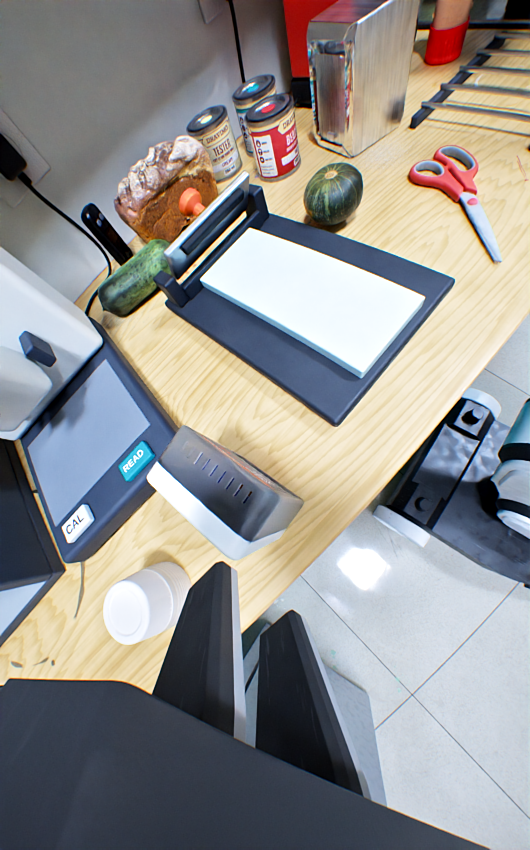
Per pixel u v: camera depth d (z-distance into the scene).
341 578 0.986
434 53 0.346
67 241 0.394
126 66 0.304
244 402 0.291
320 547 0.229
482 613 0.817
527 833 0.623
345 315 0.242
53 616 0.294
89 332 0.307
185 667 0.057
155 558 0.273
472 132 0.299
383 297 0.235
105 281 0.354
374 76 0.274
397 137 0.335
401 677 0.837
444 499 0.791
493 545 0.733
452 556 0.892
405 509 0.801
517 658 0.753
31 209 0.339
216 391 0.306
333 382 0.243
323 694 0.066
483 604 0.823
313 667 0.074
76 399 0.319
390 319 0.227
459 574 0.870
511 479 0.454
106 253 0.445
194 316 0.320
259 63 0.393
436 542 0.920
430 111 0.324
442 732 0.758
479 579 0.846
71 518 0.263
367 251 0.271
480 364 0.227
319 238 0.295
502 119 0.290
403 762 0.764
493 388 0.991
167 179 0.333
